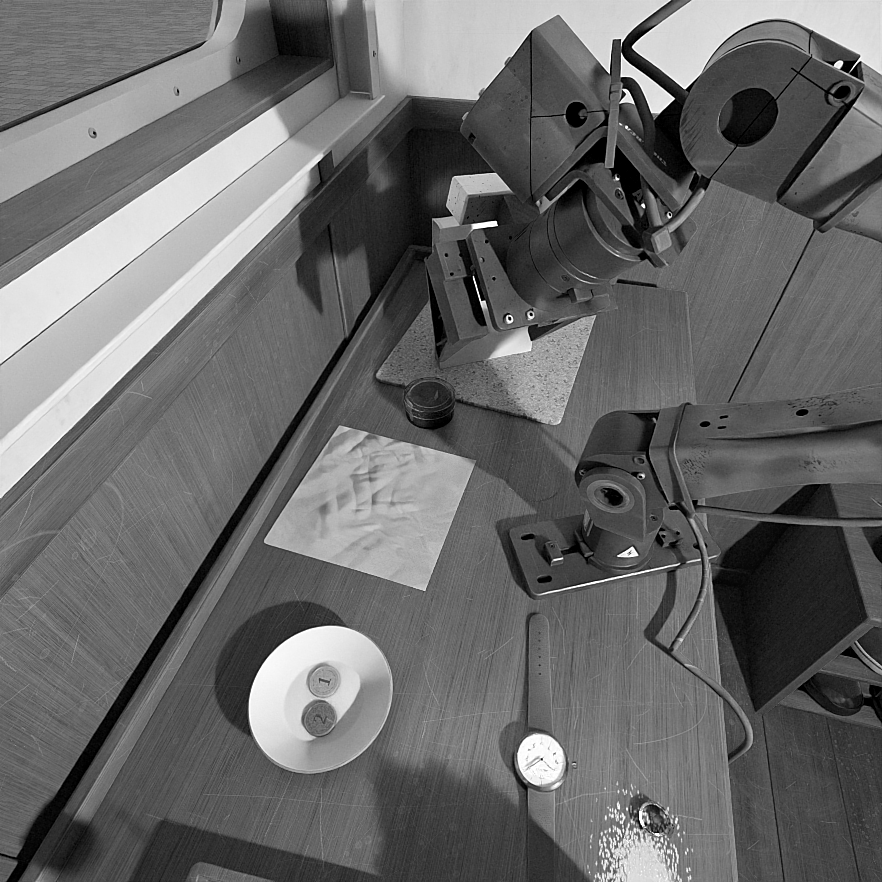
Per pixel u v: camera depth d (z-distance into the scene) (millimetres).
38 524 322
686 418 417
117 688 431
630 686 450
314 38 569
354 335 746
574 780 405
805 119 244
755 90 254
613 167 307
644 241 305
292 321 603
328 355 714
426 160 883
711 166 271
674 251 317
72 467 338
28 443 319
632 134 290
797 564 1160
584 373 723
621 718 434
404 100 807
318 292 653
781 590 1209
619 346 762
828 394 367
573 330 781
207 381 474
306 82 541
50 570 350
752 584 1362
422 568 525
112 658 420
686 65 717
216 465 510
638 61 298
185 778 407
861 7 639
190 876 348
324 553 537
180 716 436
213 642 477
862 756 1167
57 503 332
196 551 503
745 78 244
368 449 631
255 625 487
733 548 1349
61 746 385
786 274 868
